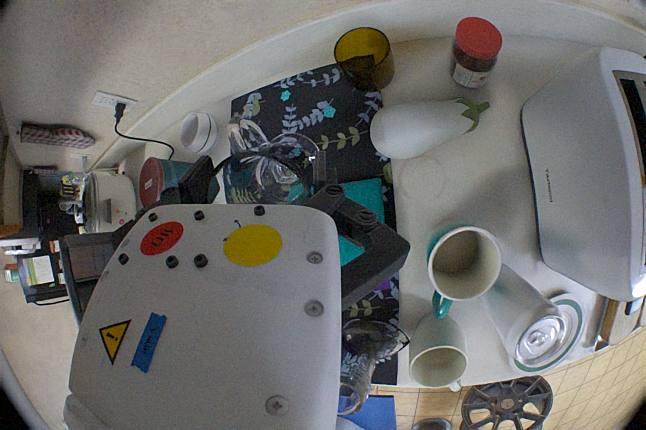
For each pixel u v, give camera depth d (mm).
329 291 62
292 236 78
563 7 121
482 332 263
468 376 263
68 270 228
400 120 245
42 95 179
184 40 260
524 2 154
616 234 79
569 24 145
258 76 394
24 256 566
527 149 233
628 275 59
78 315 223
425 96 304
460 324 279
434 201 302
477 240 268
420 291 306
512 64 243
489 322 260
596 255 105
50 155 439
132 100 371
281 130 391
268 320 51
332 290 63
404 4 223
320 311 57
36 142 266
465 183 285
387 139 257
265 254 69
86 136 419
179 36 247
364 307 335
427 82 302
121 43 203
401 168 320
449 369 223
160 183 351
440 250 291
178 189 126
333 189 118
